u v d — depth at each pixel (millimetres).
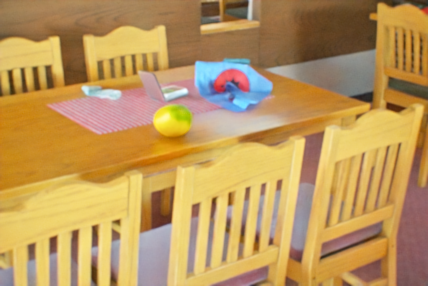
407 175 2280
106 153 2096
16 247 1577
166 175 2845
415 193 3728
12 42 2884
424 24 3584
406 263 3076
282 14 4442
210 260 2120
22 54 2914
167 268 2076
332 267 2238
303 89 2705
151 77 2469
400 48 3758
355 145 2074
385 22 3772
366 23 4874
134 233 1754
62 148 2129
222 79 2674
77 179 1965
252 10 4394
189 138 2216
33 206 1560
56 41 2983
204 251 1889
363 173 2164
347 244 2303
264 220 1973
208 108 2479
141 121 2349
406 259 3107
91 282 2034
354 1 4757
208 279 1932
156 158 2094
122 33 3094
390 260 2380
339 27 4743
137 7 3865
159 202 3602
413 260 3100
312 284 2188
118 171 2033
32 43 2930
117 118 2374
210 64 2657
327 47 4729
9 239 1558
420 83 3723
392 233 2357
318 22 4627
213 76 2655
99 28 3772
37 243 1614
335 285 2764
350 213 2418
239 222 1920
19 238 1572
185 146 2154
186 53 4120
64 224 1627
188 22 4072
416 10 3598
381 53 3854
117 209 1699
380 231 2386
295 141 1909
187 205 1777
